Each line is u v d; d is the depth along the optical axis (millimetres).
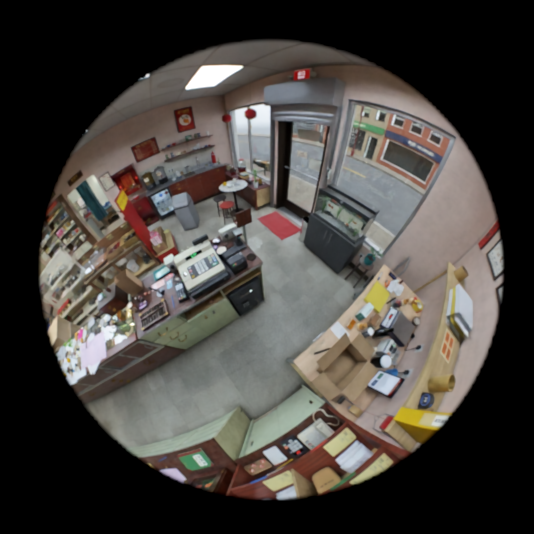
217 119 2537
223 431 665
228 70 791
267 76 1133
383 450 154
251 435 803
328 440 366
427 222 1014
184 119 2078
